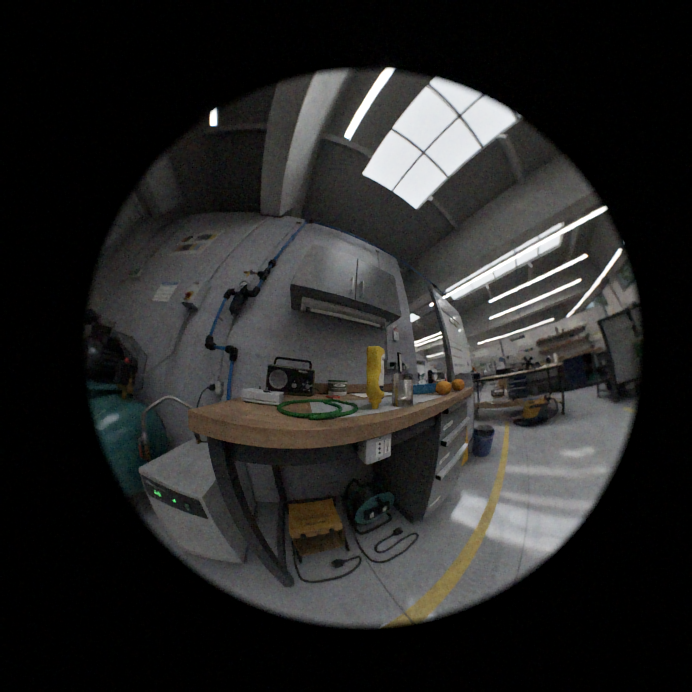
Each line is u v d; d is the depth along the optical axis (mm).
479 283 3191
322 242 1064
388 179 952
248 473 312
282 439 137
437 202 1095
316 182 907
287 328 716
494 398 2469
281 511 209
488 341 6322
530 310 1945
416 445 461
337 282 675
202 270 366
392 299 884
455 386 550
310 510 226
